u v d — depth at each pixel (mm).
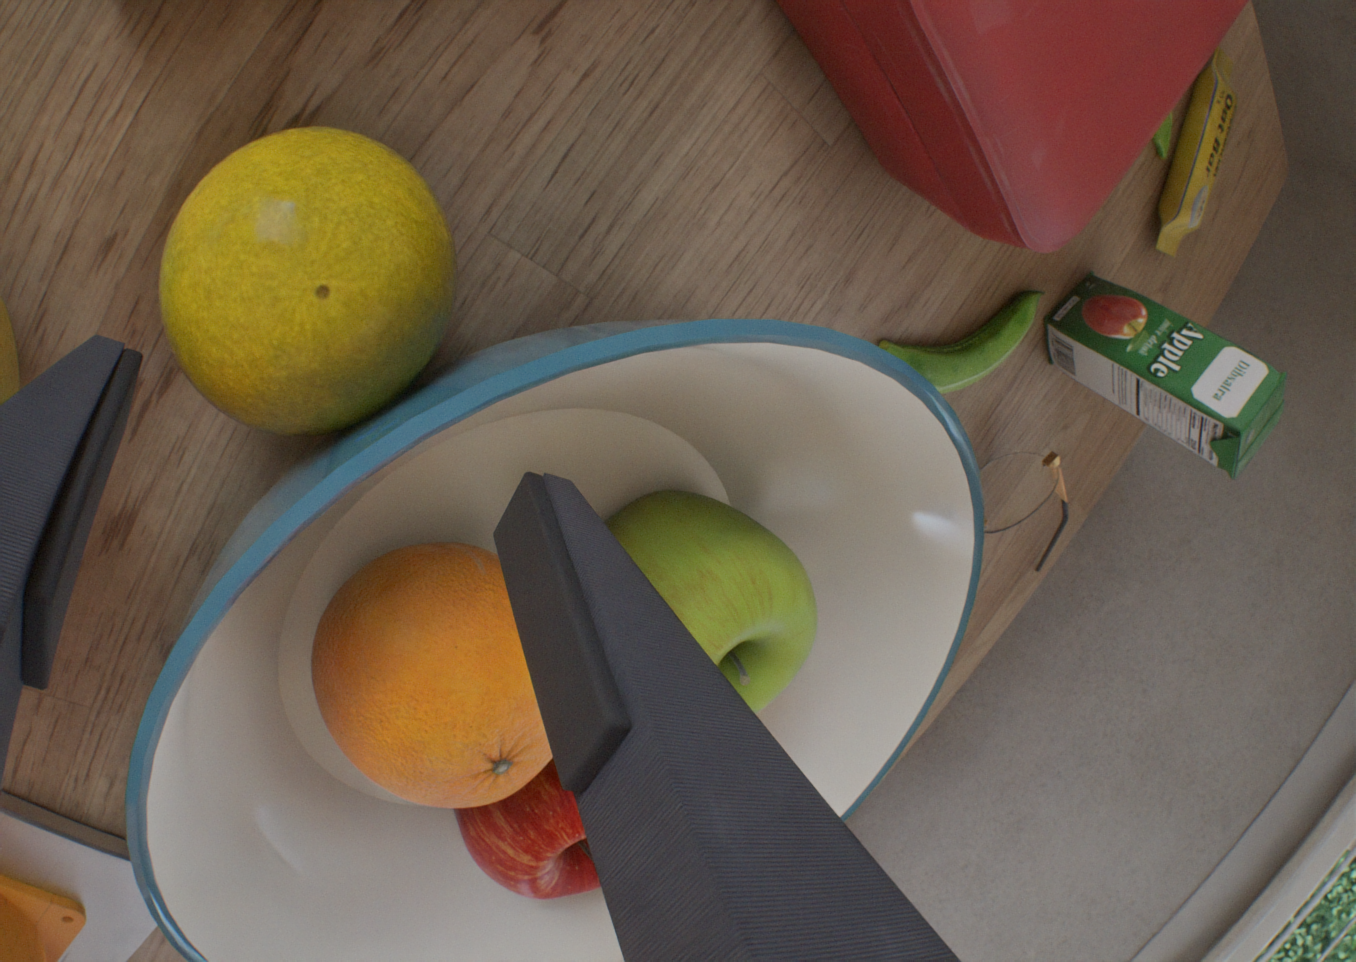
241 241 141
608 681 64
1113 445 511
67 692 223
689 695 65
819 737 357
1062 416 454
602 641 68
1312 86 821
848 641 346
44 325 175
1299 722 800
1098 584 1037
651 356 242
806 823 58
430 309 167
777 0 233
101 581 215
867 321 331
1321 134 889
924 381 227
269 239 142
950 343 366
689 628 253
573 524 79
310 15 176
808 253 298
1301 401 912
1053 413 446
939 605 315
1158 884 845
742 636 258
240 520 234
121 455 203
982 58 196
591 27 216
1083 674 1010
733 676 279
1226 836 812
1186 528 978
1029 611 1089
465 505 261
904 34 196
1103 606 1023
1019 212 240
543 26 209
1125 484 1054
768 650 276
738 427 289
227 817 233
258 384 152
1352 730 740
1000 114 210
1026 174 228
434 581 220
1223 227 468
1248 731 841
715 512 280
